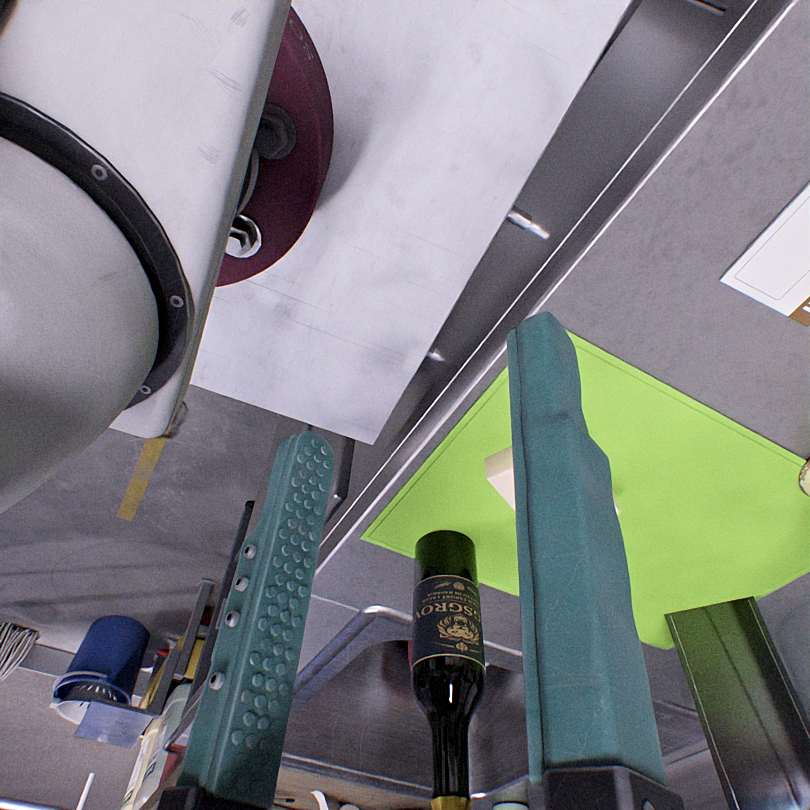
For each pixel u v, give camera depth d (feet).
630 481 1.505
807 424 1.370
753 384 1.300
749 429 1.385
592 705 0.281
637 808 0.251
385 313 1.356
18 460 0.551
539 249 1.356
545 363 0.436
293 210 1.049
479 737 3.253
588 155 1.323
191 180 0.560
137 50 0.491
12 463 0.547
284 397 1.529
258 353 1.441
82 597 7.417
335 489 2.133
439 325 1.372
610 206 1.084
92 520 6.398
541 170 1.546
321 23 0.993
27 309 0.455
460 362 1.435
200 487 5.989
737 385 1.303
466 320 1.598
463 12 0.976
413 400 1.726
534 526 0.357
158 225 0.585
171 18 0.475
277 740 0.464
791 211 1.042
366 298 1.332
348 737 2.988
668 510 1.572
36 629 7.980
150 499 6.137
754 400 1.329
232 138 0.544
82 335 0.512
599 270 1.136
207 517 6.299
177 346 0.679
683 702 2.311
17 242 0.461
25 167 0.505
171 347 0.680
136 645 7.576
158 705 5.981
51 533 6.573
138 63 0.497
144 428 0.773
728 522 1.596
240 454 5.660
